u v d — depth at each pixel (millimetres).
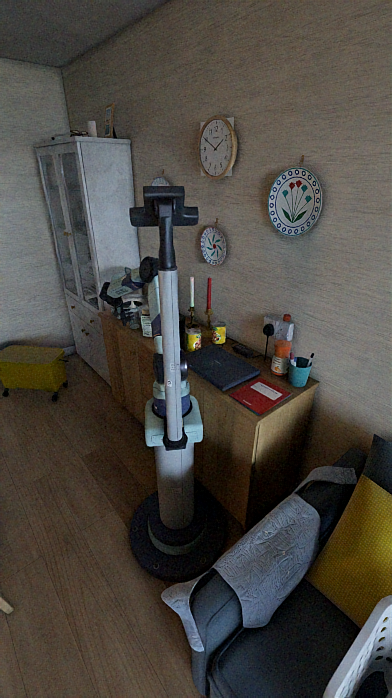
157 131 1788
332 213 1188
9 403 2596
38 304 2917
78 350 3084
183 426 1201
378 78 963
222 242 1638
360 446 1399
